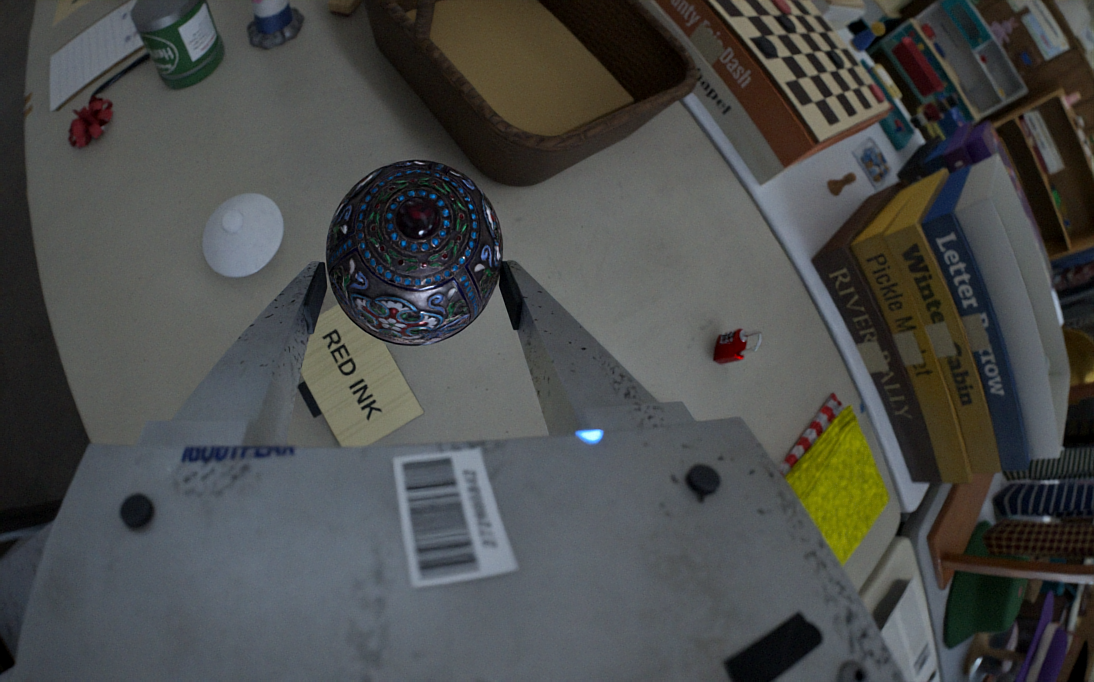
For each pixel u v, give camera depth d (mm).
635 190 462
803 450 460
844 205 574
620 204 454
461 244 138
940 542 528
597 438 79
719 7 412
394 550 57
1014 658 467
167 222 327
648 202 464
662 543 63
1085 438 403
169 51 285
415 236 127
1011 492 490
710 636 51
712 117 518
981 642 569
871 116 473
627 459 77
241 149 356
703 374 449
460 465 70
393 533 59
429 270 135
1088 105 897
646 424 100
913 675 460
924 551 535
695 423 86
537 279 416
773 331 486
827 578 59
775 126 448
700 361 450
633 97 466
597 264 435
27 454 721
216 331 330
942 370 427
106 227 305
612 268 439
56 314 278
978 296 348
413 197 128
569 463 74
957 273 362
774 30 438
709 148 506
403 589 52
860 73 493
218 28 360
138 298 310
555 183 437
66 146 291
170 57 293
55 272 281
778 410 471
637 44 418
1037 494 431
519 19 428
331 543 55
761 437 459
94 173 303
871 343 503
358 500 62
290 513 58
